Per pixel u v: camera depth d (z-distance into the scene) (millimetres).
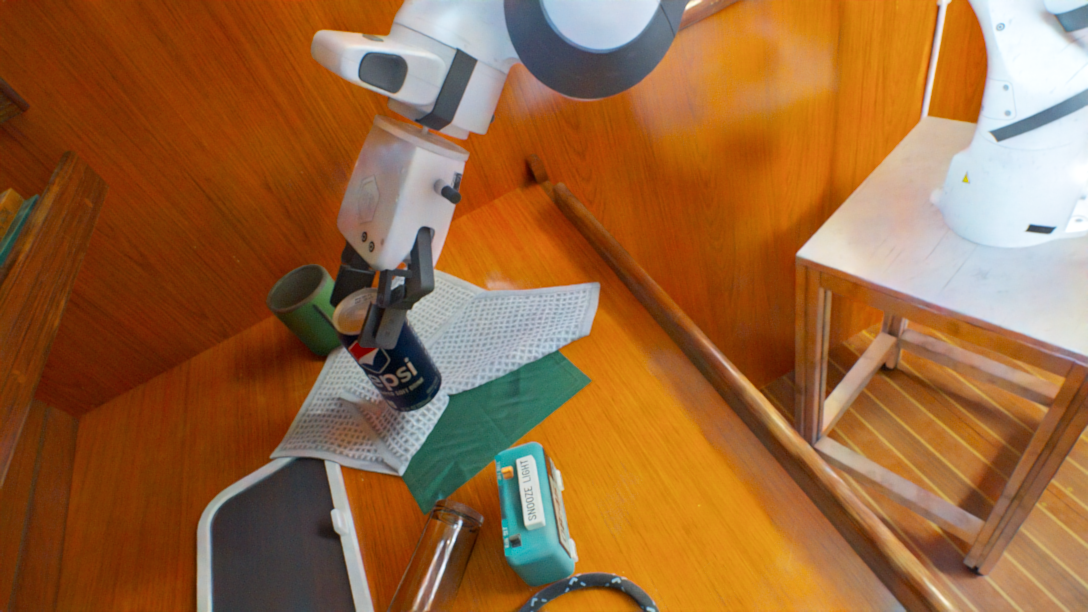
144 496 697
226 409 757
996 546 1017
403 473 602
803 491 469
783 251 1226
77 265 554
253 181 744
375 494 596
